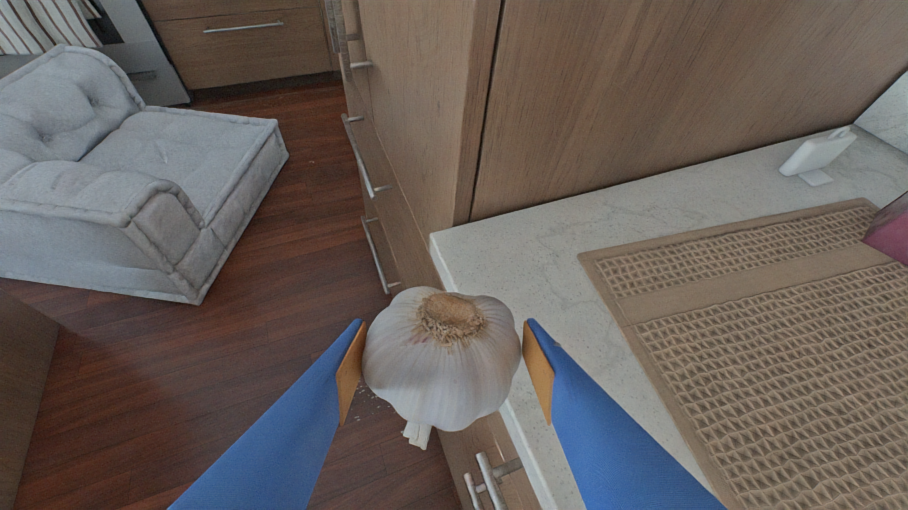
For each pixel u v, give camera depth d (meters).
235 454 0.076
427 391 0.120
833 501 0.244
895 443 0.267
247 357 1.210
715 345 0.308
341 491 1.000
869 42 0.399
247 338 1.250
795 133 0.497
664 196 0.419
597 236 0.379
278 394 1.144
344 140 1.917
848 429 0.272
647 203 0.411
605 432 0.082
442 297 0.140
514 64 0.266
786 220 0.400
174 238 1.139
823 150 0.424
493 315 0.138
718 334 0.314
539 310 0.325
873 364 0.303
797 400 0.283
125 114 1.574
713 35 0.312
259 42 1.903
